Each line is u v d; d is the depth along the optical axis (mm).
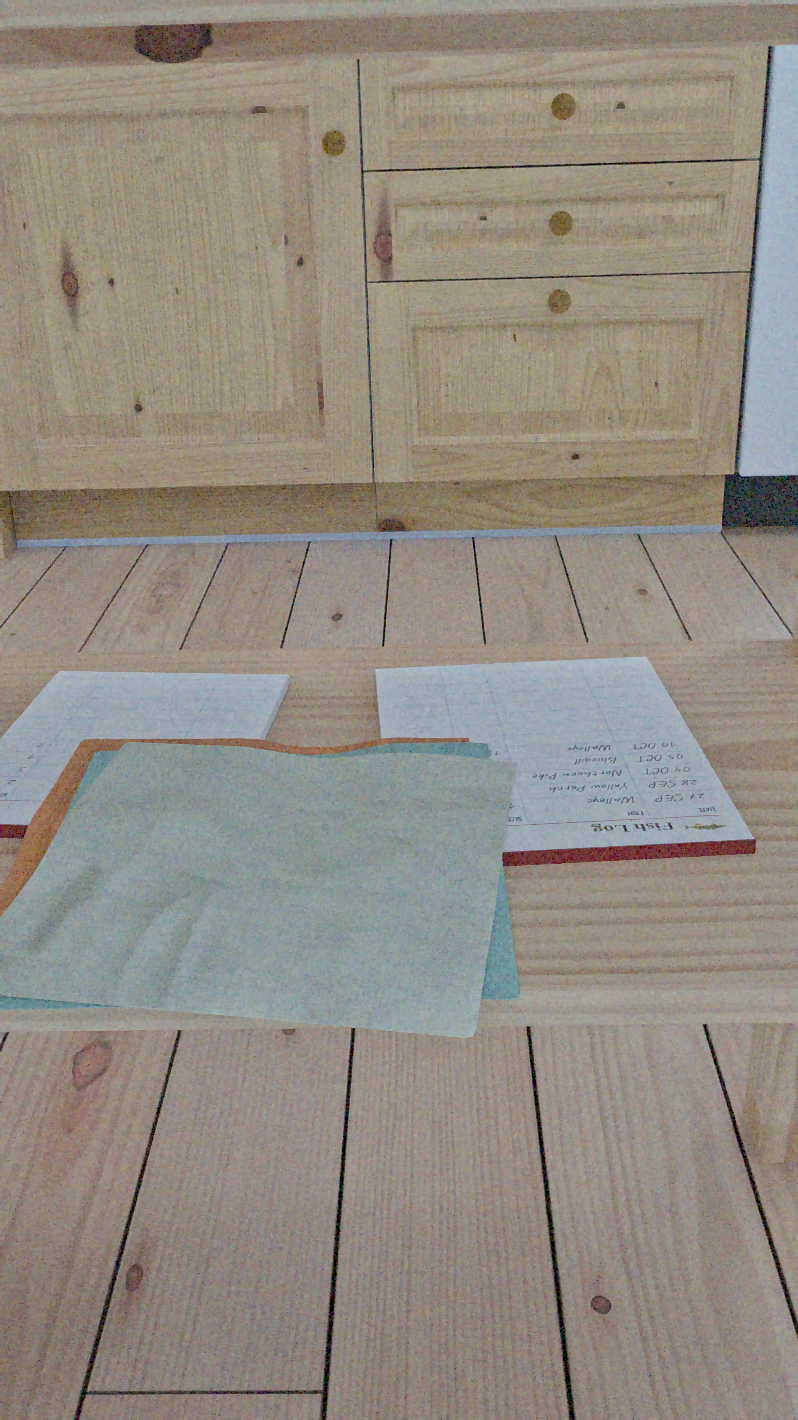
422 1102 934
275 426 2031
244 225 1903
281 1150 895
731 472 2042
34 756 628
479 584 1946
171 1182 871
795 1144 865
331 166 1866
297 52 618
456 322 1954
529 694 678
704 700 681
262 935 492
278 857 542
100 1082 963
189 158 1866
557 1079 952
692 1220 829
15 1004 461
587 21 610
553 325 1960
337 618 1830
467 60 1807
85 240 1915
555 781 590
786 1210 834
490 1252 810
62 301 1952
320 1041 999
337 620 1823
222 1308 778
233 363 1986
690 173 1862
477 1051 983
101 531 2167
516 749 621
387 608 1862
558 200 1885
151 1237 829
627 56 1801
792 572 1954
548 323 1955
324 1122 919
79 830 558
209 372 1992
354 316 1953
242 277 1933
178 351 1980
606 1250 809
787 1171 865
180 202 1891
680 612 1814
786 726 650
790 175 1850
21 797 591
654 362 1974
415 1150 892
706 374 1979
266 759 615
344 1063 975
